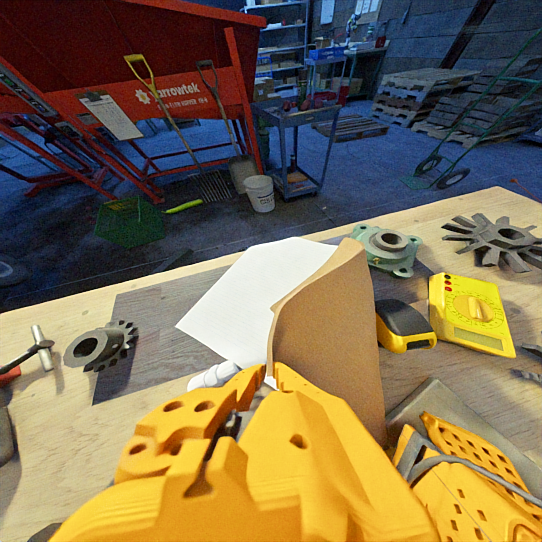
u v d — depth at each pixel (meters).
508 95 2.052
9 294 1.306
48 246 1.623
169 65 1.156
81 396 0.190
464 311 0.192
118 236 1.345
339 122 2.831
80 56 1.027
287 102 1.154
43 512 0.142
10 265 1.032
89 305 0.261
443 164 1.961
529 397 0.161
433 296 0.218
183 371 0.196
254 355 0.197
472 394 0.165
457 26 2.357
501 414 0.156
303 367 0.152
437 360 0.184
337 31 3.977
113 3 0.835
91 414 0.180
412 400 0.160
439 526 0.080
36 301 1.246
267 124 1.645
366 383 0.142
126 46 1.014
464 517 0.076
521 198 0.330
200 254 1.402
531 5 1.842
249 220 1.621
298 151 2.508
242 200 1.838
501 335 0.175
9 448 0.159
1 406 0.190
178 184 2.178
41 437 0.171
